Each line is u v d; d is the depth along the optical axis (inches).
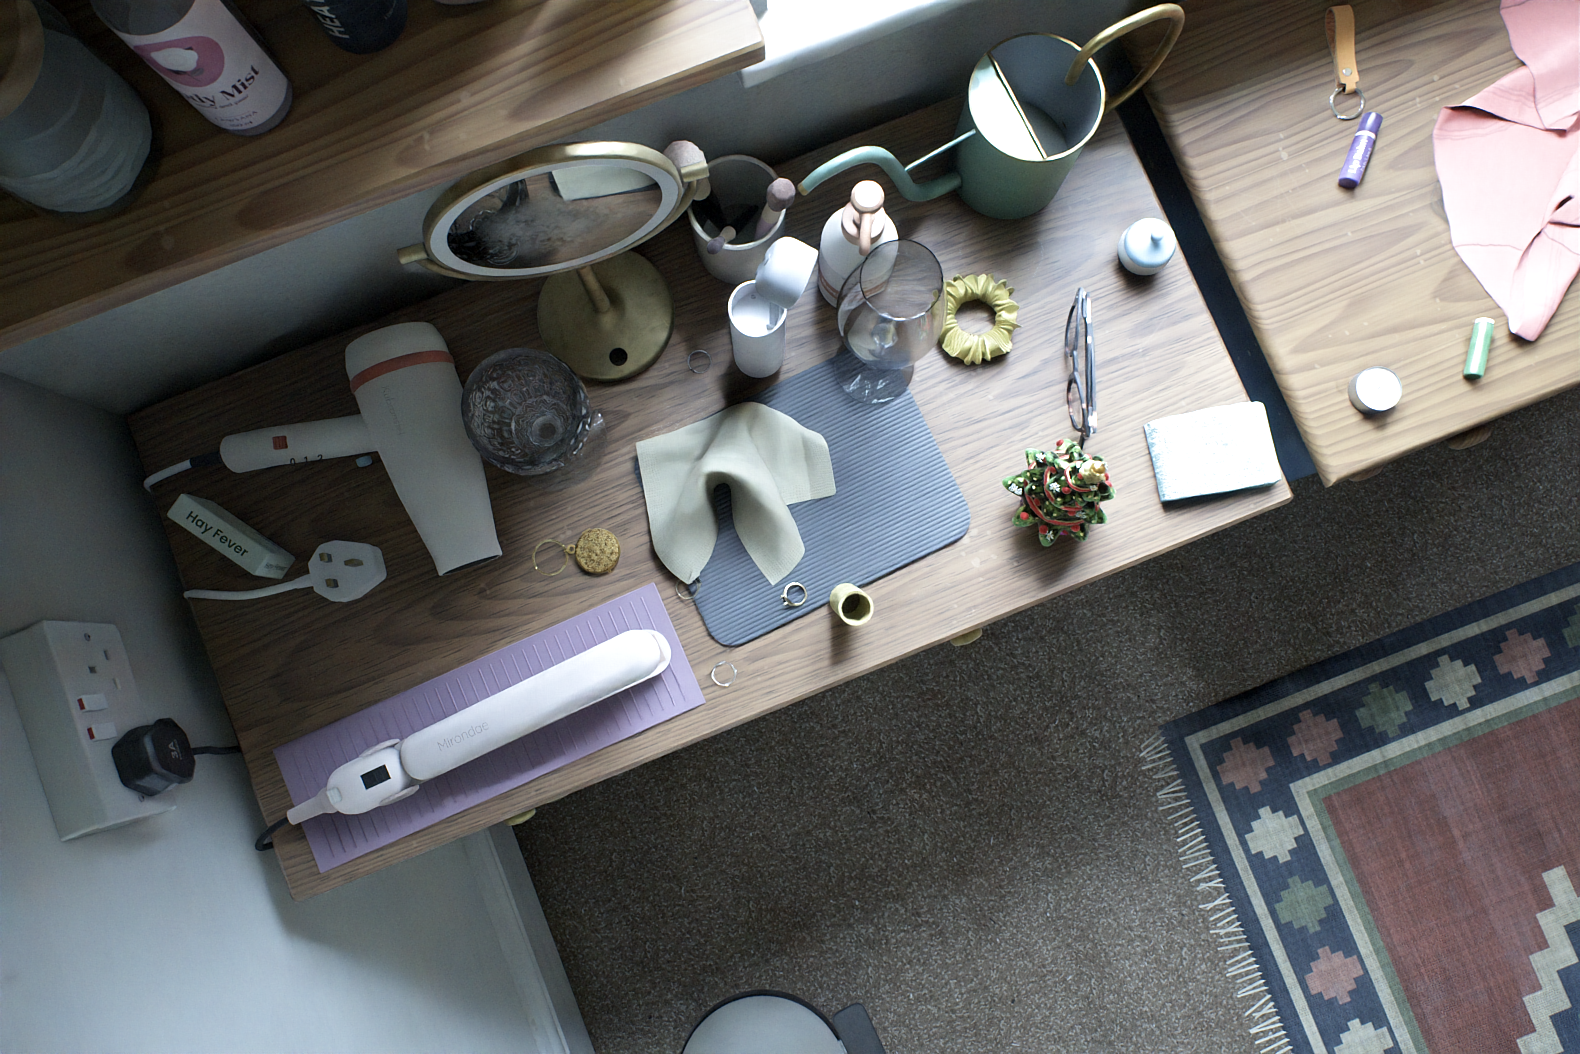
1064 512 36.10
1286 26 40.55
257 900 38.15
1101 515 37.15
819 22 32.62
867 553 38.83
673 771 67.25
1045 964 66.05
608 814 66.99
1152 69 37.64
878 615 38.73
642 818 66.96
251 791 40.59
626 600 38.68
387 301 41.40
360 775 36.43
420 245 30.35
